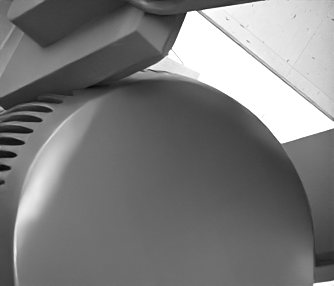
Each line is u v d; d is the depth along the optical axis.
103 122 0.129
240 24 1.808
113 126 0.130
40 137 0.126
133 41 0.119
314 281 0.159
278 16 1.847
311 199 0.164
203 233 0.135
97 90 0.131
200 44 0.726
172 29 0.124
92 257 0.126
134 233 0.129
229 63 0.745
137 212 0.130
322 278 0.157
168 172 0.133
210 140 0.137
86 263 0.125
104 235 0.127
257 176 0.141
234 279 0.136
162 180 0.132
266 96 0.773
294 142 0.179
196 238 0.134
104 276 0.126
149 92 0.134
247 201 0.139
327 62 1.942
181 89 0.136
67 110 0.128
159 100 0.134
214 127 0.138
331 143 0.169
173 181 0.133
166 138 0.134
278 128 0.788
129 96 0.132
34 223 0.122
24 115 0.134
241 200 0.139
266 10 1.828
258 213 0.140
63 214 0.124
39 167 0.124
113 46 0.122
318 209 0.160
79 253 0.125
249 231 0.139
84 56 0.126
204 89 0.138
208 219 0.135
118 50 0.122
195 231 0.134
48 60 0.136
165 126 0.134
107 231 0.127
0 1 0.630
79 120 0.128
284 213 0.142
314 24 1.896
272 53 1.866
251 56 0.754
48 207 0.124
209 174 0.136
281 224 0.142
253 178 0.140
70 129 0.127
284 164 0.144
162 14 0.117
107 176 0.128
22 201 0.122
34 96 0.139
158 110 0.134
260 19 1.828
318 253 0.153
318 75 1.941
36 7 0.133
